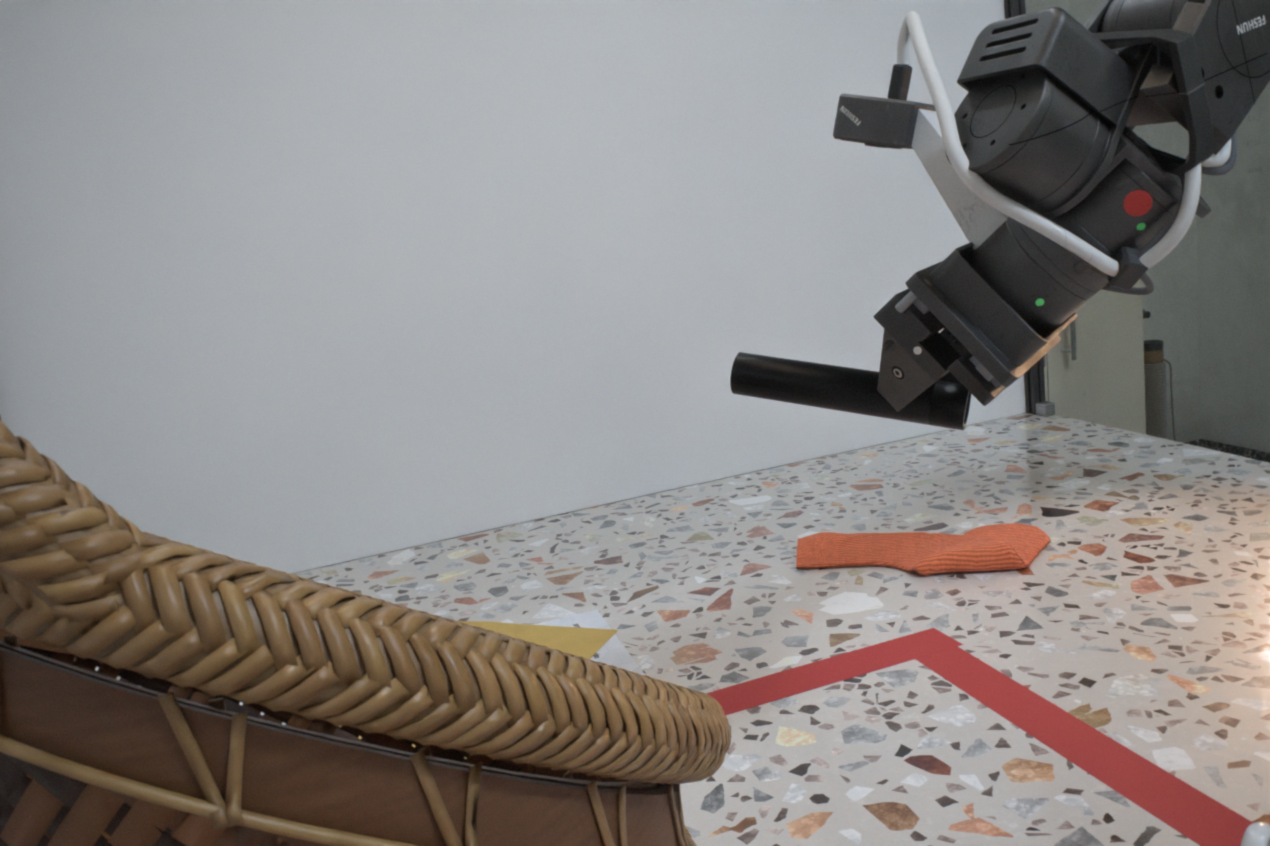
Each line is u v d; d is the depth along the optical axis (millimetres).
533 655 279
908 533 1083
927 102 1394
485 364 1253
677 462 1356
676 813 365
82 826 253
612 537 1200
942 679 785
